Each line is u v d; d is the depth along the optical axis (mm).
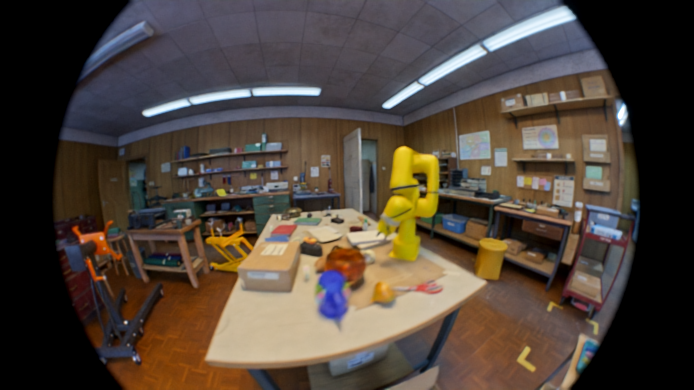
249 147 3005
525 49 787
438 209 3325
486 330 771
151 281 1098
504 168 1839
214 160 2977
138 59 575
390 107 3604
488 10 577
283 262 542
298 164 3567
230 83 1962
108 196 1473
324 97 3066
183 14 473
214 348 233
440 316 377
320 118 3561
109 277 714
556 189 1076
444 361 651
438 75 1910
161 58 809
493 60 1258
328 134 3668
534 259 1092
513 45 840
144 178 3094
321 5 896
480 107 2031
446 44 1282
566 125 801
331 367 513
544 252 1114
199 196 2701
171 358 433
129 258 961
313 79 2332
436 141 3185
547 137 1100
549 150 1114
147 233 1026
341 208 3991
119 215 1812
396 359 610
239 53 1358
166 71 1058
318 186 3763
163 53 762
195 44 915
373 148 4710
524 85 1192
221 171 2876
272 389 311
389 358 623
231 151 3025
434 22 989
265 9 824
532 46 677
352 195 3497
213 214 2684
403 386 367
